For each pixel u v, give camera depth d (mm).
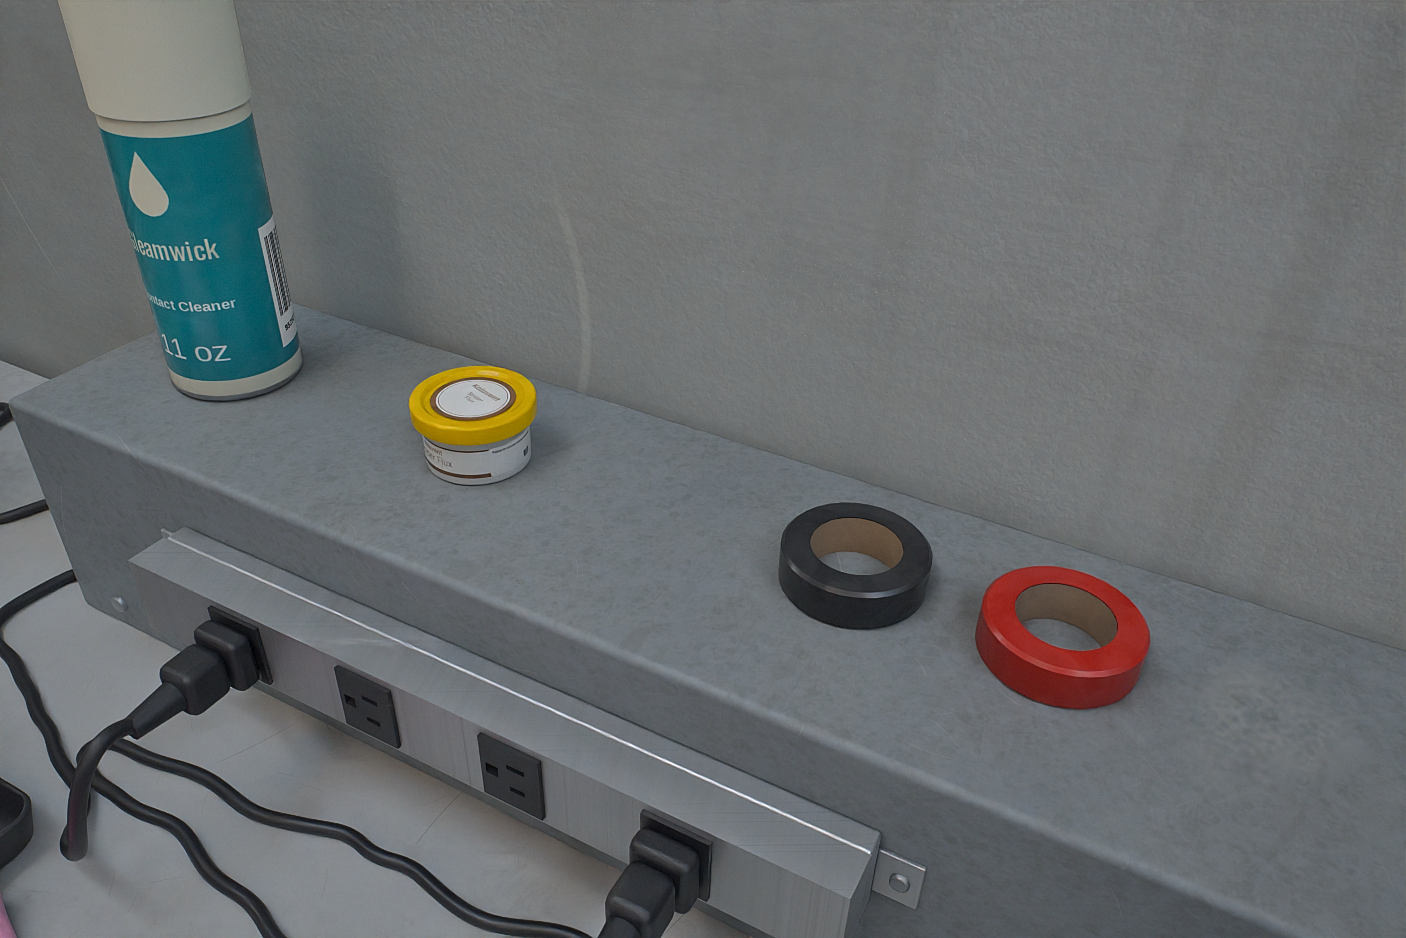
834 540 463
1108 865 347
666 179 499
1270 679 412
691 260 515
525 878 491
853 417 515
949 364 477
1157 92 384
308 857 496
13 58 684
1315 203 378
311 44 561
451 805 522
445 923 471
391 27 531
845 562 463
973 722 390
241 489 493
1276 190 382
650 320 545
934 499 516
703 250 509
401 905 478
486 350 611
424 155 562
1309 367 406
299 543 484
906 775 372
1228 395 426
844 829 391
